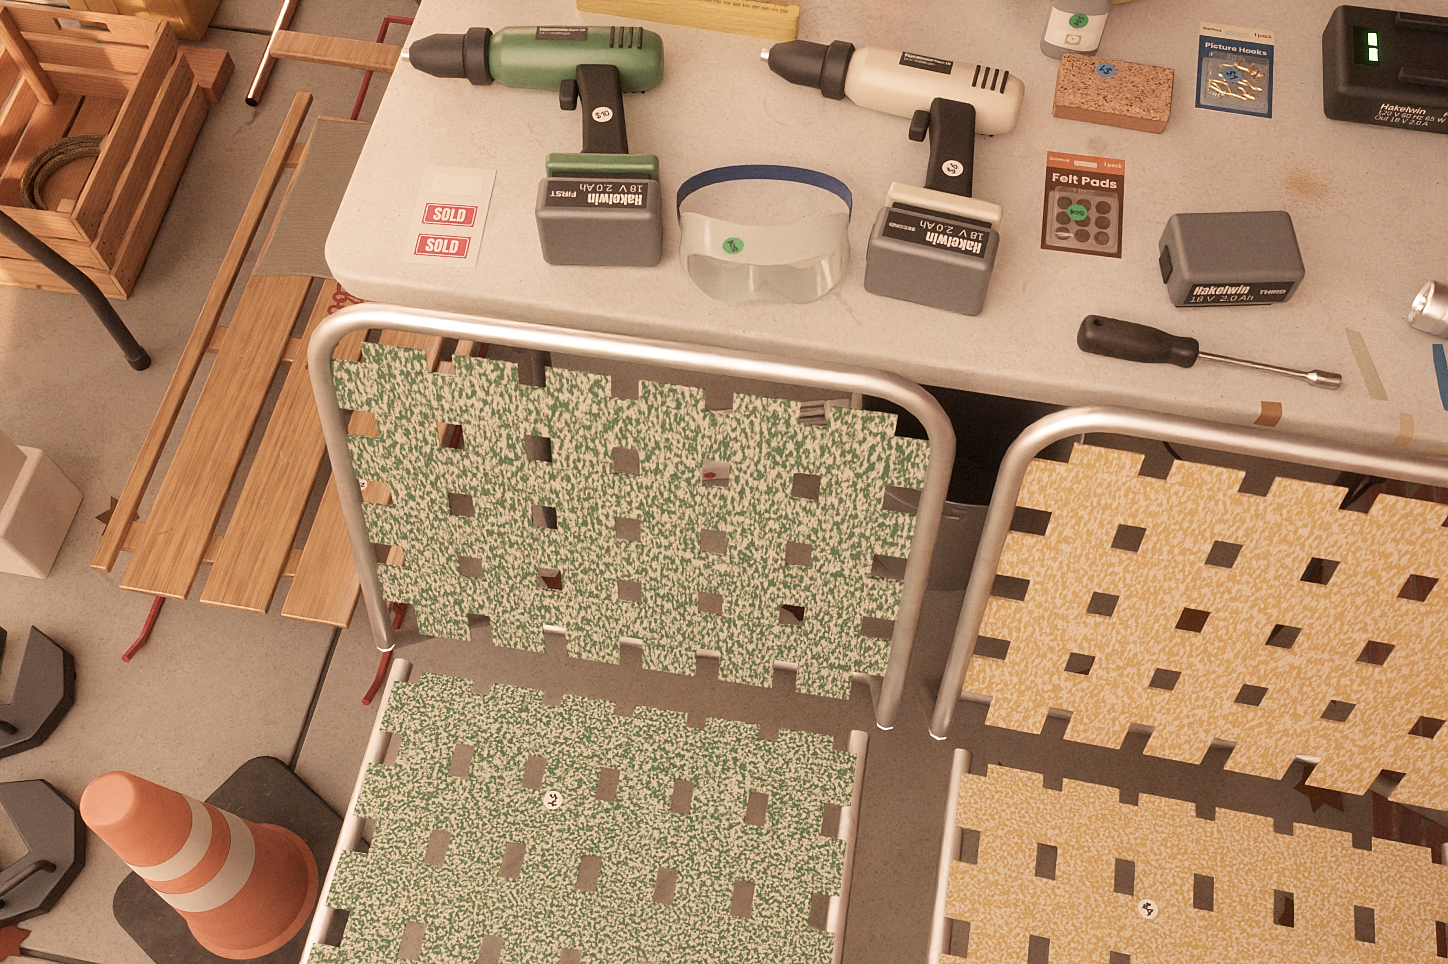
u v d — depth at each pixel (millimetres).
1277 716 1294
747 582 1296
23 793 1760
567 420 1180
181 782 1802
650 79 1338
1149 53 1393
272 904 1625
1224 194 1308
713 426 1157
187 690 1861
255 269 2006
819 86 1343
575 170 1244
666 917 1308
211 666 1877
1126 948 1295
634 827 1352
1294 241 1208
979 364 1221
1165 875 1331
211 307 1973
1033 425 1101
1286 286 1204
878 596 1280
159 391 2083
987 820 1357
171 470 1853
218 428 1883
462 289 1263
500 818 1357
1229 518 1128
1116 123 1341
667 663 1410
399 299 1296
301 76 2379
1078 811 1362
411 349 1152
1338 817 1770
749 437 1160
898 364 1233
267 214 2239
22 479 1855
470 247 1283
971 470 2006
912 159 1331
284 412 1894
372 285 1277
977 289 1203
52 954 1709
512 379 1157
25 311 2153
